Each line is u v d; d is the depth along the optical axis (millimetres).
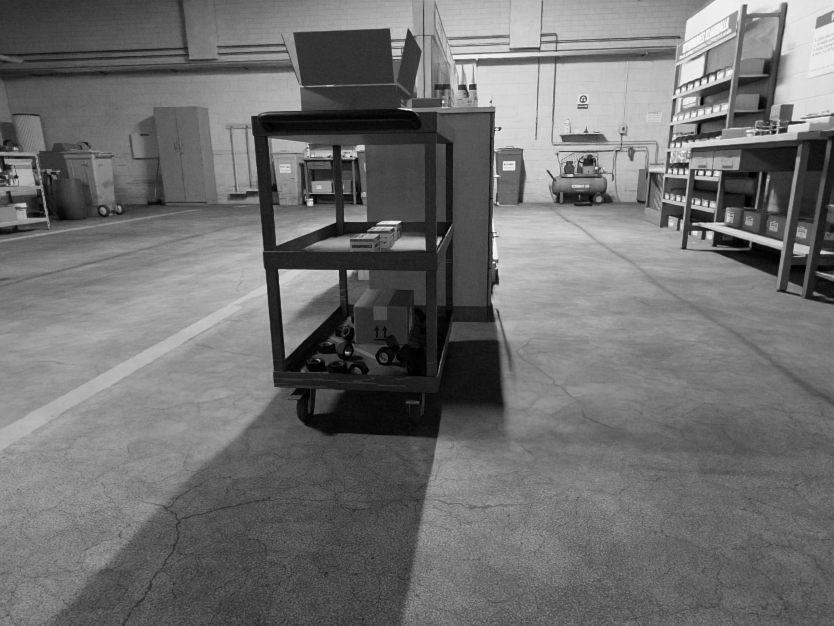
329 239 2079
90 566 1088
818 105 4020
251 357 2266
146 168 11696
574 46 10160
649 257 4509
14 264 4550
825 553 1099
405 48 1419
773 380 1964
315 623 946
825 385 1915
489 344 2392
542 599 992
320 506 1271
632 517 1217
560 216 8024
